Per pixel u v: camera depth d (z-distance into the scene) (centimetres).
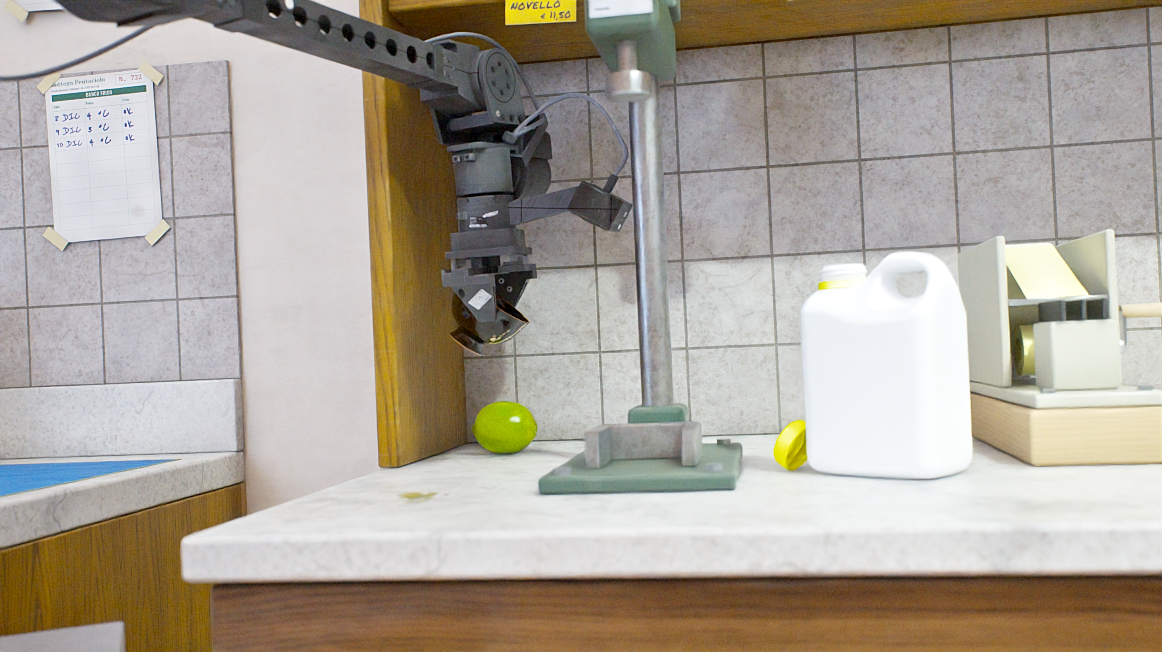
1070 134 121.8
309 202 137.3
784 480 86.1
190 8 78.7
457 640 69.8
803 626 66.3
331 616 71.2
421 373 115.9
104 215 140.6
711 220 128.1
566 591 68.7
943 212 123.9
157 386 138.0
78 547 104.7
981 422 107.3
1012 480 80.8
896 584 65.5
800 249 126.4
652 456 92.7
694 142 128.4
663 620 67.7
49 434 140.4
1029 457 88.1
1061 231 121.8
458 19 113.5
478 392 132.5
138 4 74.3
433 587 70.1
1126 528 62.2
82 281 141.3
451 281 103.6
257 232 138.4
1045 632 64.1
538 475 96.7
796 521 66.9
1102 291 99.8
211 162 138.5
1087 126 121.5
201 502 127.3
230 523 76.6
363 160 136.2
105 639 74.0
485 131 113.4
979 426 108.4
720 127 128.0
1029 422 87.8
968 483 80.2
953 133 123.8
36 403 140.7
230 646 72.3
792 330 126.5
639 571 66.6
